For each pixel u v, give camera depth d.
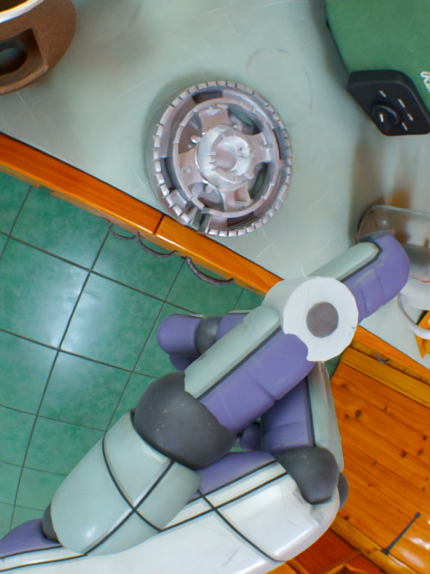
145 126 0.226
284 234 0.315
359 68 0.262
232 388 0.061
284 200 0.305
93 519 0.052
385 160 0.373
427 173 0.441
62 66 0.182
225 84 0.227
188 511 0.055
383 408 1.612
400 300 0.383
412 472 1.295
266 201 0.285
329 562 1.136
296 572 1.065
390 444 1.479
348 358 1.933
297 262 0.333
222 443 0.060
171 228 0.259
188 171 0.232
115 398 1.284
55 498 0.061
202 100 0.238
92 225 1.080
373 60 0.240
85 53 0.186
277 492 0.053
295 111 0.286
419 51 0.190
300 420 0.066
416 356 0.575
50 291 1.062
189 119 0.239
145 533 0.052
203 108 0.233
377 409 1.640
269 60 0.258
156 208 0.250
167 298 1.290
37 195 0.960
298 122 0.291
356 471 1.560
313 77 0.286
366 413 1.684
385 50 0.219
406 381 1.566
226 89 0.237
